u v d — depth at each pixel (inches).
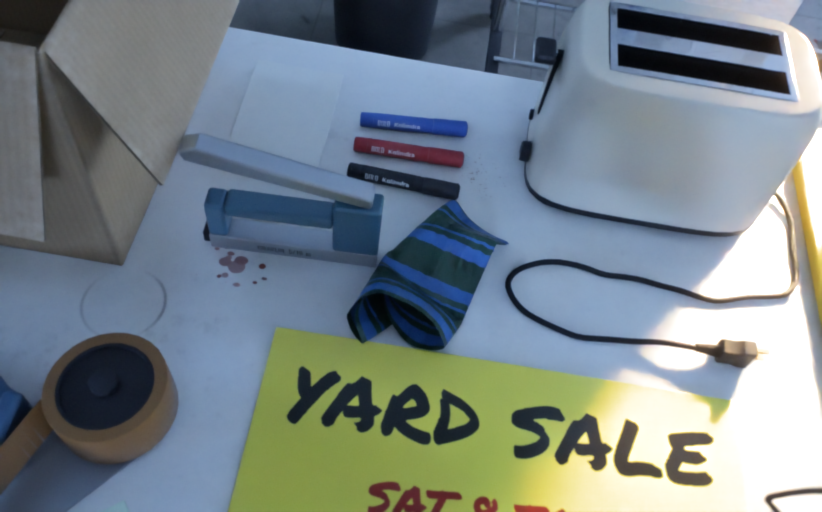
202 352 29.10
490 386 29.23
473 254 31.38
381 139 35.97
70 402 25.48
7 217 23.86
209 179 33.71
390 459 27.29
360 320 29.60
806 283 33.55
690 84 28.85
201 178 33.70
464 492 26.89
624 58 30.20
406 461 27.31
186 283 30.70
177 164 34.01
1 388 26.11
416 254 31.69
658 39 30.09
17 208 23.70
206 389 28.29
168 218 32.36
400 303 30.64
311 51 38.83
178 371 28.59
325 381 28.72
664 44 29.95
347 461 27.11
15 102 22.24
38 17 36.65
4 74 21.90
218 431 27.46
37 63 21.96
